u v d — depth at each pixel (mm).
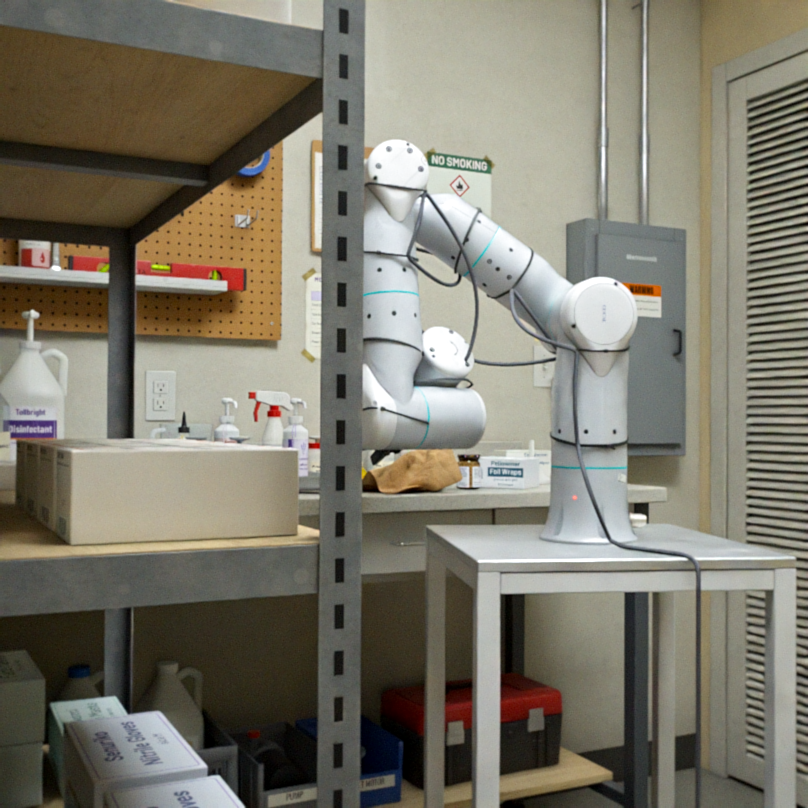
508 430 2790
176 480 829
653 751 1912
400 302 1560
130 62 895
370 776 2160
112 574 756
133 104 1015
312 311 2534
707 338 3070
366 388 1539
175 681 2094
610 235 2813
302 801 2091
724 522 2982
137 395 2342
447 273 2710
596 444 1605
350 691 838
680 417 2918
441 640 1841
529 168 2830
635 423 2845
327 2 836
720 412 3001
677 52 3073
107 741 1202
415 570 2024
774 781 1457
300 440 2135
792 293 2799
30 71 920
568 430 1626
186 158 1225
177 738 1215
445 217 1598
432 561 1841
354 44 846
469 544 1589
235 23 803
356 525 842
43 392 2088
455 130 2726
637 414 2848
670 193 3055
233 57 802
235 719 2438
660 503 3026
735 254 2966
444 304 2705
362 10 850
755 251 3207
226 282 2314
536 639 2824
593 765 2436
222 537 845
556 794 2837
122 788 1078
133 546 793
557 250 2869
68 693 2036
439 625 1841
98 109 1033
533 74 2839
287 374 2506
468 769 2316
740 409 2941
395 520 2005
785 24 2814
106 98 997
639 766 2269
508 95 2802
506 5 2802
